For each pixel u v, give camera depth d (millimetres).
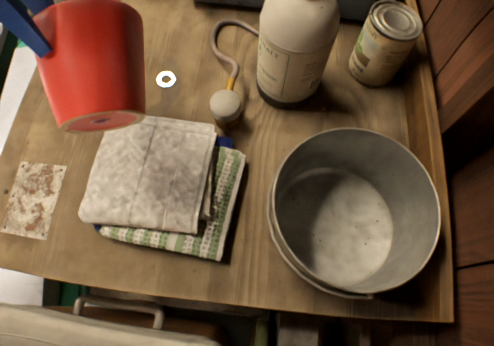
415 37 417
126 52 275
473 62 488
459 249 490
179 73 529
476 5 489
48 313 442
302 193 455
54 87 260
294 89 455
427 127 430
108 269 421
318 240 432
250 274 419
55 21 247
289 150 481
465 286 459
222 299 408
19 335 402
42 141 486
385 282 343
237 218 445
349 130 370
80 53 253
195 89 518
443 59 587
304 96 479
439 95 600
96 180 420
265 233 437
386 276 367
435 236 327
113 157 432
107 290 1164
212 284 415
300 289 413
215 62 537
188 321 716
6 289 856
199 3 584
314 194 455
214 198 427
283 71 424
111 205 402
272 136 489
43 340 400
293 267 340
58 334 404
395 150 372
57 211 448
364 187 458
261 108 506
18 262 422
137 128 446
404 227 402
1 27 624
